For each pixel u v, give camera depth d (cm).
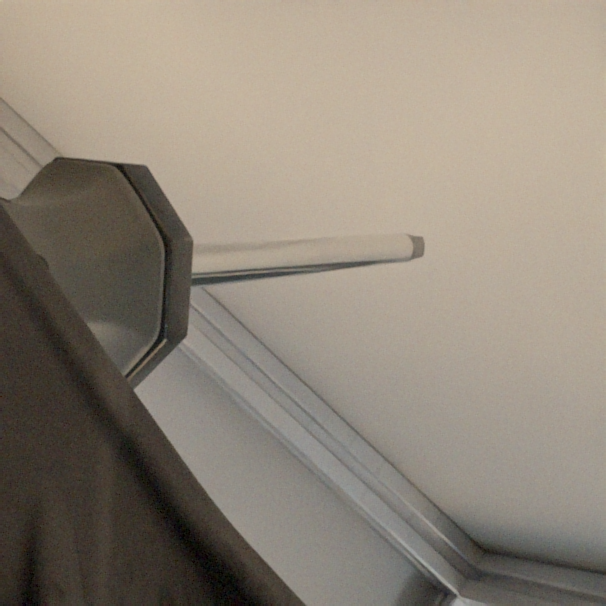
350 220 47.8
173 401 76.3
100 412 6.5
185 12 42.8
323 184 46.7
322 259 15.9
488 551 77.5
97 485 6.2
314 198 48.6
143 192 10.7
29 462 5.9
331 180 45.8
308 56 38.8
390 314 53.6
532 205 36.3
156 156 59.2
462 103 34.3
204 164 55.0
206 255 12.9
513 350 46.7
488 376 51.1
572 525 59.9
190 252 10.8
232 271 13.5
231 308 73.6
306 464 77.4
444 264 44.7
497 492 64.7
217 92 46.8
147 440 6.5
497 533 72.0
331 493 79.1
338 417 76.0
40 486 5.9
